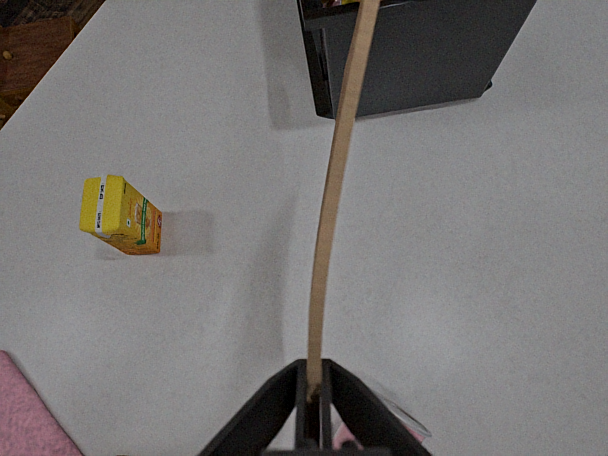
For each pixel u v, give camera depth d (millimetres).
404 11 396
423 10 398
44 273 544
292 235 541
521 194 539
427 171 555
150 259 542
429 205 542
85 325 523
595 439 460
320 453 82
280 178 563
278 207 552
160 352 509
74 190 574
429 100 556
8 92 1280
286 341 505
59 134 599
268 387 129
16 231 562
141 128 595
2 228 565
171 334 515
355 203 548
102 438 486
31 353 517
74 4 1810
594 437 460
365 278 521
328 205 130
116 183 458
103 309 527
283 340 506
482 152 558
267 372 497
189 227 551
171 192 566
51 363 513
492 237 526
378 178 556
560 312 498
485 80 533
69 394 502
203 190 564
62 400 500
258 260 534
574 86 577
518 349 489
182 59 623
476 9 418
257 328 511
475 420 471
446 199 543
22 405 482
